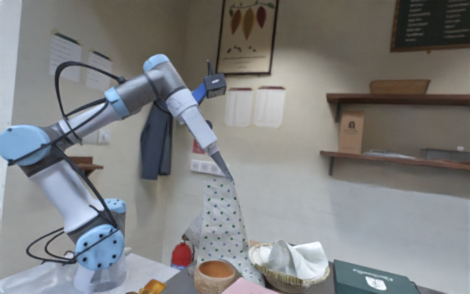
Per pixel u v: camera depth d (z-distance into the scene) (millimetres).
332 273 640
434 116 1370
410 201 1403
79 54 1285
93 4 1326
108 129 1496
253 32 1819
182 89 534
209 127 494
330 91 1598
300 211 1653
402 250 1412
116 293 592
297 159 1672
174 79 532
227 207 552
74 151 1317
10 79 1062
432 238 1358
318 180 1612
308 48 1663
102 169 1487
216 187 556
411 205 1401
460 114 1325
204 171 1932
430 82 1382
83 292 583
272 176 1739
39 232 1200
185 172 2042
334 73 1591
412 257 1392
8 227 1083
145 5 1654
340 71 1576
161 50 1842
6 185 1060
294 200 1672
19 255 1134
